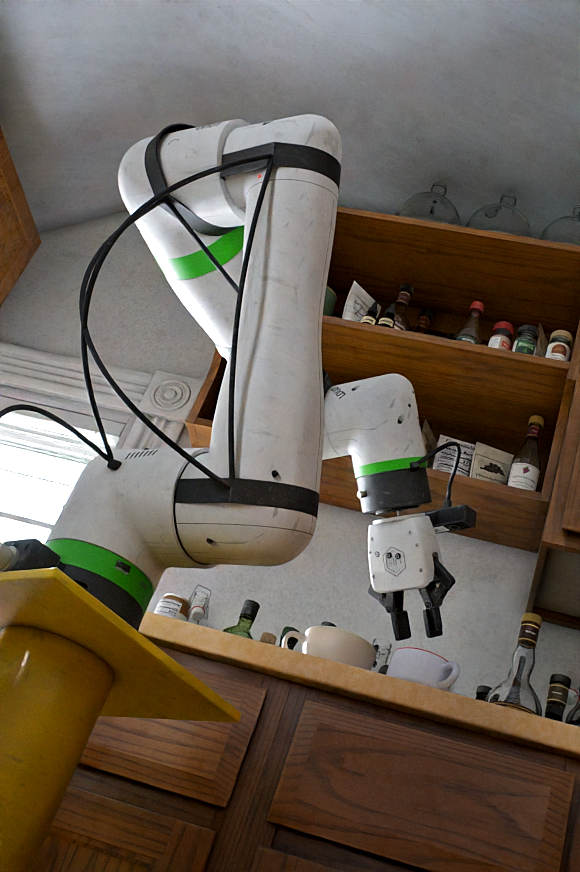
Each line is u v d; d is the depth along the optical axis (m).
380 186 2.821
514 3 2.296
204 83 2.707
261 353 1.156
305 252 1.188
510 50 2.388
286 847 1.346
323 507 2.356
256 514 1.112
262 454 1.122
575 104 2.446
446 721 1.419
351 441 1.534
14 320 2.751
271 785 1.392
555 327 2.553
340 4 2.427
